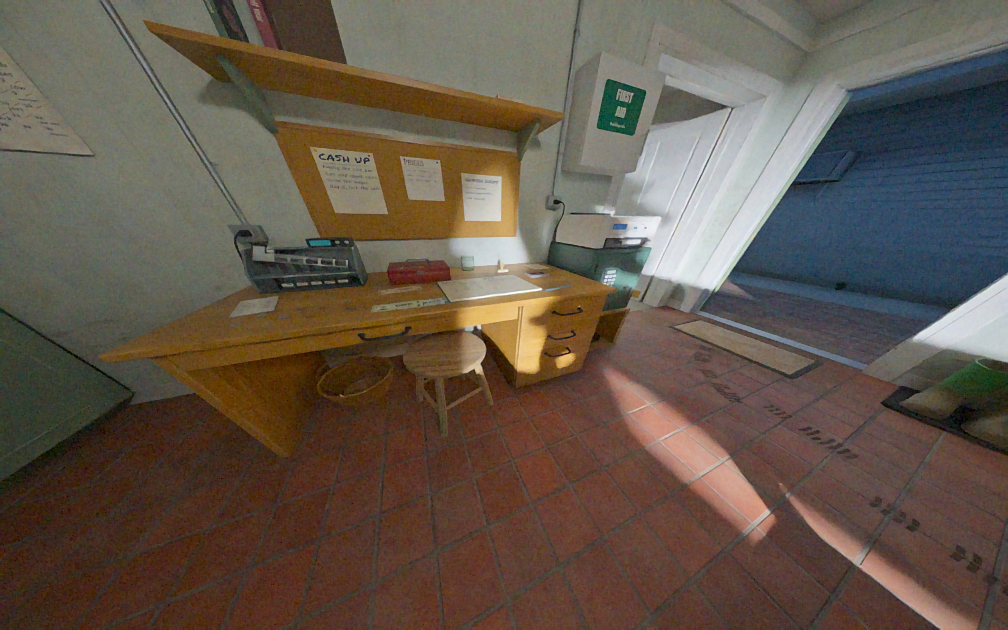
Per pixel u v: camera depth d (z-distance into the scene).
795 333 1.818
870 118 2.611
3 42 0.523
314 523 0.651
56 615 0.496
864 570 0.582
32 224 0.675
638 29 0.954
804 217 3.191
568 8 0.839
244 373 0.713
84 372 0.876
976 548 0.626
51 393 0.796
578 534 0.638
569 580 0.557
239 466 0.792
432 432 0.930
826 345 1.649
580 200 1.308
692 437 0.930
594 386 1.202
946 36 0.982
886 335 1.814
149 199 0.729
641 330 1.819
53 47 0.546
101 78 0.589
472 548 0.608
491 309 0.736
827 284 3.123
